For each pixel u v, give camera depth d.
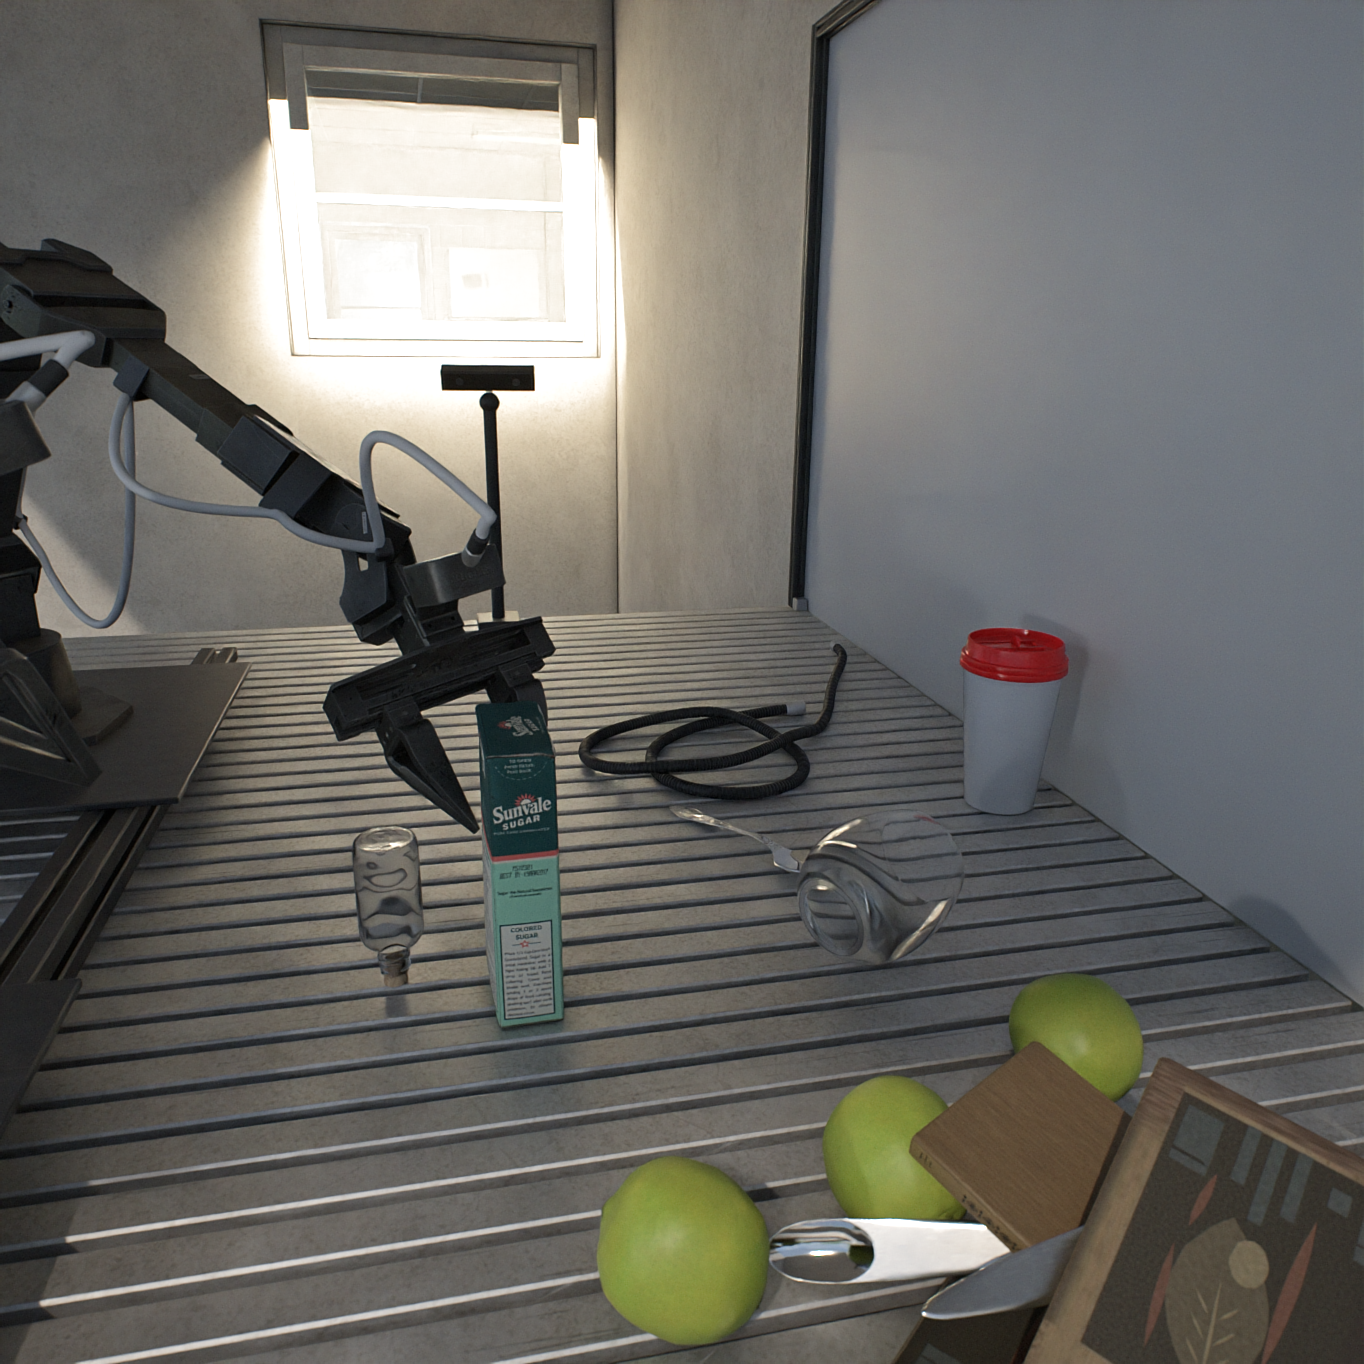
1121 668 0.886
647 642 1.461
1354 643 0.658
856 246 1.376
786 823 0.916
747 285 2.056
